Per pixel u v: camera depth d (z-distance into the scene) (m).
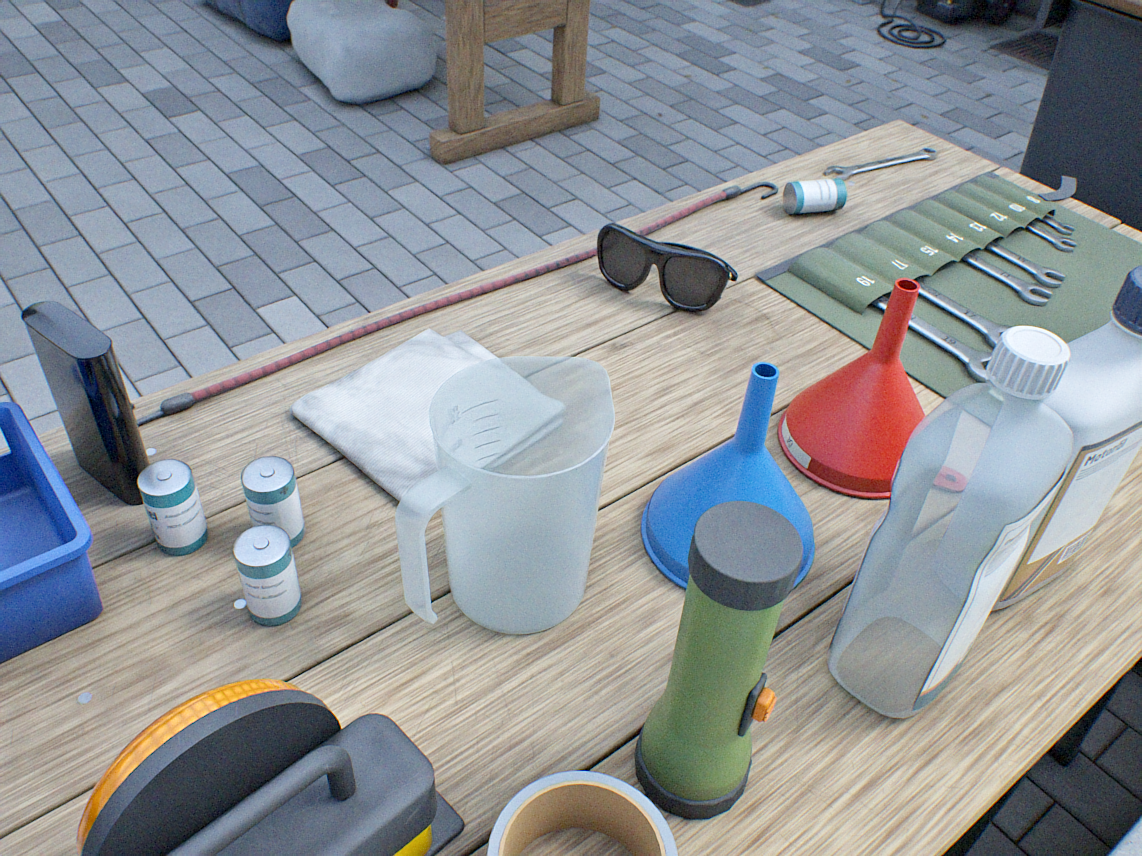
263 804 0.419
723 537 0.442
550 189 2.605
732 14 3.693
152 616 0.630
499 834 0.487
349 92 2.878
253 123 2.804
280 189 2.531
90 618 0.620
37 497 0.695
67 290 2.163
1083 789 1.386
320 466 0.742
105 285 2.173
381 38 2.843
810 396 0.771
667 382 0.837
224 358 2.003
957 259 0.993
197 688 0.593
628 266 0.920
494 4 2.513
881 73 3.337
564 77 2.776
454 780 0.558
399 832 0.471
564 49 2.725
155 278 2.203
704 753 0.517
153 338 2.042
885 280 0.955
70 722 0.572
